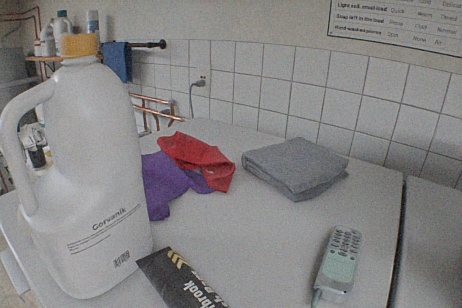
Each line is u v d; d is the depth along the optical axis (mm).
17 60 1812
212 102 1017
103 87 234
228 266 345
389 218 444
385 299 291
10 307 1313
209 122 877
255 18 795
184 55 1014
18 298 1385
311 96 788
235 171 584
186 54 1007
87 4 1286
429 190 533
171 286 256
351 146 771
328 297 292
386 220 439
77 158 232
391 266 341
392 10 570
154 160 549
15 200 428
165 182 509
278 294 305
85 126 222
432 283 305
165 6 979
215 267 342
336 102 750
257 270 340
